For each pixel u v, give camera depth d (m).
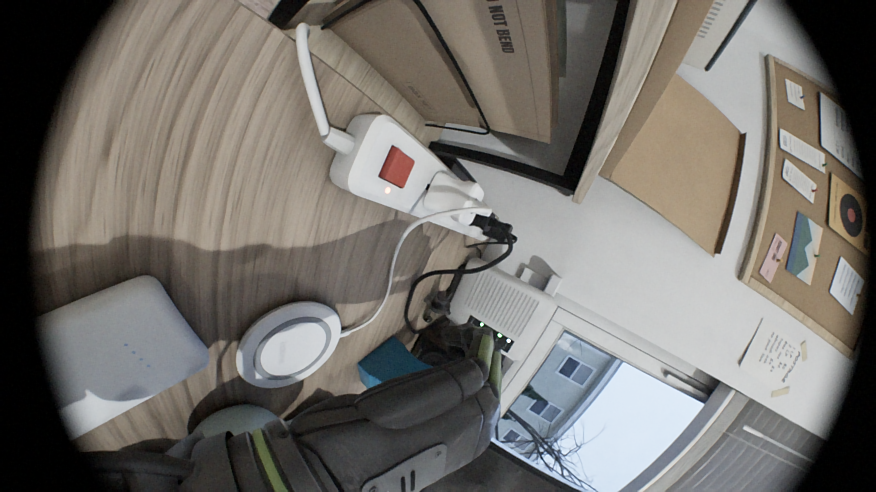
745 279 0.213
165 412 0.054
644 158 0.266
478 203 0.148
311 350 0.153
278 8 0.118
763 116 0.168
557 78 0.228
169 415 0.057
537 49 0.161
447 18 0.159
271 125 0.075
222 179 0.067
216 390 0.088
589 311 0.471
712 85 0.231
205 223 0.066
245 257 0.091
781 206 0.164
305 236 0.122
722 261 0.252
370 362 0.244
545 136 0.331
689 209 0.259
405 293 0.268
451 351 0.178
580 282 0.405
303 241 0.122
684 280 0.296
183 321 0.062
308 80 0.070
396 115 0.406
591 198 0.399
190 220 0.060
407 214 0.202
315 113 0.081
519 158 0.476
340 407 0.065
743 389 0.189
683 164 0.250
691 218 0.260
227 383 0.096
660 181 0.265
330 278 0.154
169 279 0.056
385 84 0.343
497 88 0.260
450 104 0.361
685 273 0.296
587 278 0.398
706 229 0.255
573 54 0.402
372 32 0.206
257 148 0.075
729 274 0.242
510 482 0.232
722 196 0.238
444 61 0.239
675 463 0.247
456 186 0.148
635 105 0.130
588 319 0.470
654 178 0.267
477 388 0.088
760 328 0.188
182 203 0.054
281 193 0.097
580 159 0.378
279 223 0.103
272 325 0.113
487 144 0.515
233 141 0.064
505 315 0.355
